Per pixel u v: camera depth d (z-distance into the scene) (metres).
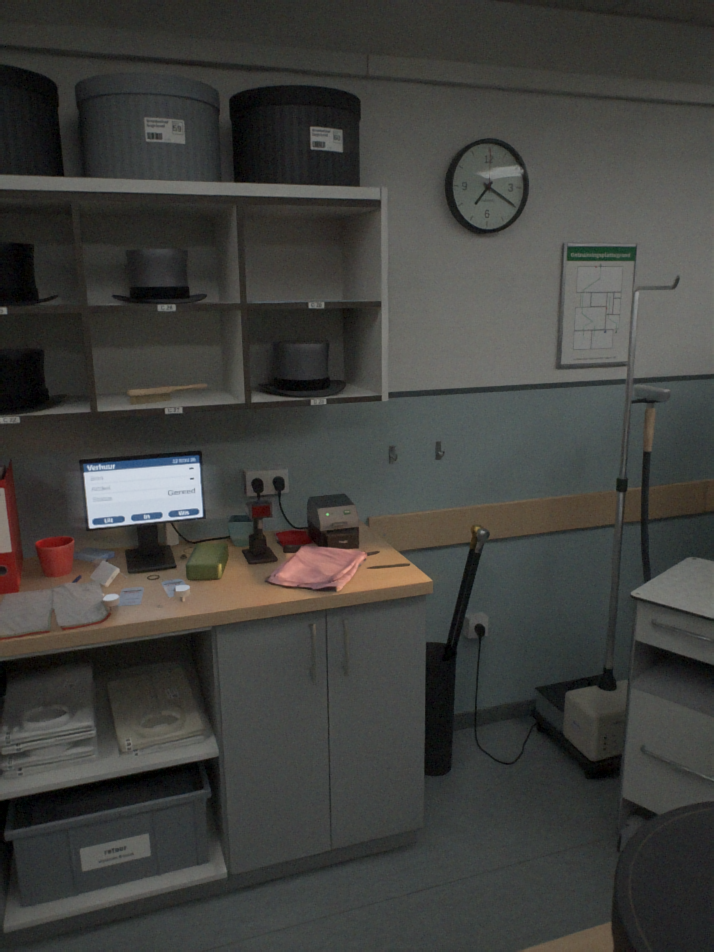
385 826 2.303
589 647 3.186
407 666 2.201
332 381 2.412
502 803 2.611
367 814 2.271
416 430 2.707
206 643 2.142
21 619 1.898
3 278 1.907
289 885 2.262
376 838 2.302
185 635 2.582
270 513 2.263
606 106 2.668
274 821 2.172
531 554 2.986
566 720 2.792
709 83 2.780
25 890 2.027
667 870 0.767
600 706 2.681
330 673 2.124
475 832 2.473
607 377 2.919
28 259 1.959
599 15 2.586
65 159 2.164
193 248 2.303
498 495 2.877
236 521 2.484
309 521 2.504
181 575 2.202
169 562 2.269
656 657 2.314
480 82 2.463
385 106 2.422
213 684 2.064
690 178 2.843
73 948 2.053
